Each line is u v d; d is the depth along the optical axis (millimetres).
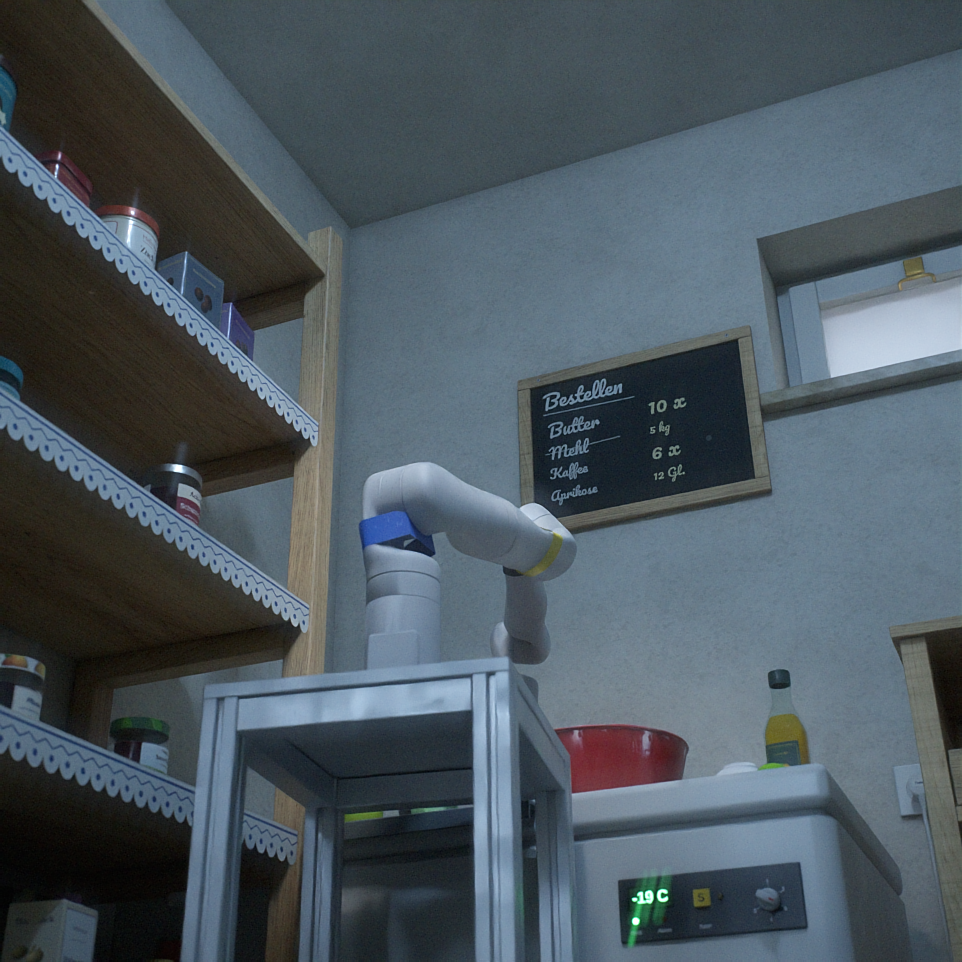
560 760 1622
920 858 2210
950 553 2410
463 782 1663
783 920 1545
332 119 3034
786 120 2978
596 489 2753
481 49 2856
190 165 1961
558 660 2630
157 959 1593
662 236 2977
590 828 1689
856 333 2897
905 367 2559
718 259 2890
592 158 3159
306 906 1635
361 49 2851
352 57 2870
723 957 1558
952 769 1811
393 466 3001
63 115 1867
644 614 2599
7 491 1559
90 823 1638
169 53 2705
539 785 1608
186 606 1869
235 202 2035
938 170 2765
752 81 2950
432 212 3292
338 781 1701
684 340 2815
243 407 1982
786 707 2408
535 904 1675
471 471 2909
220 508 2543
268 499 2720
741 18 2791
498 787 1312
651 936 1597
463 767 1672
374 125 3053
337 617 2885
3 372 1535
